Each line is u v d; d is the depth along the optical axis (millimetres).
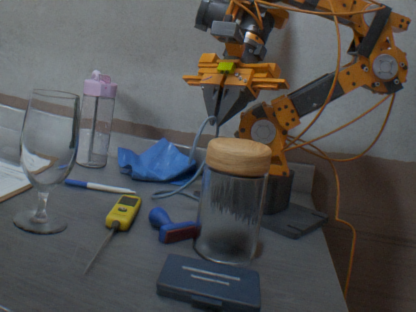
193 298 332
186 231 482
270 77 577
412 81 706
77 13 1003
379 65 565
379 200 686
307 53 794
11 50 1056
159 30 920
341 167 726
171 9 919
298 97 603
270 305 342
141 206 593
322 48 784
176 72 888
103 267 391
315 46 790
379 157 703
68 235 458
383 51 569
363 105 733
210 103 607
